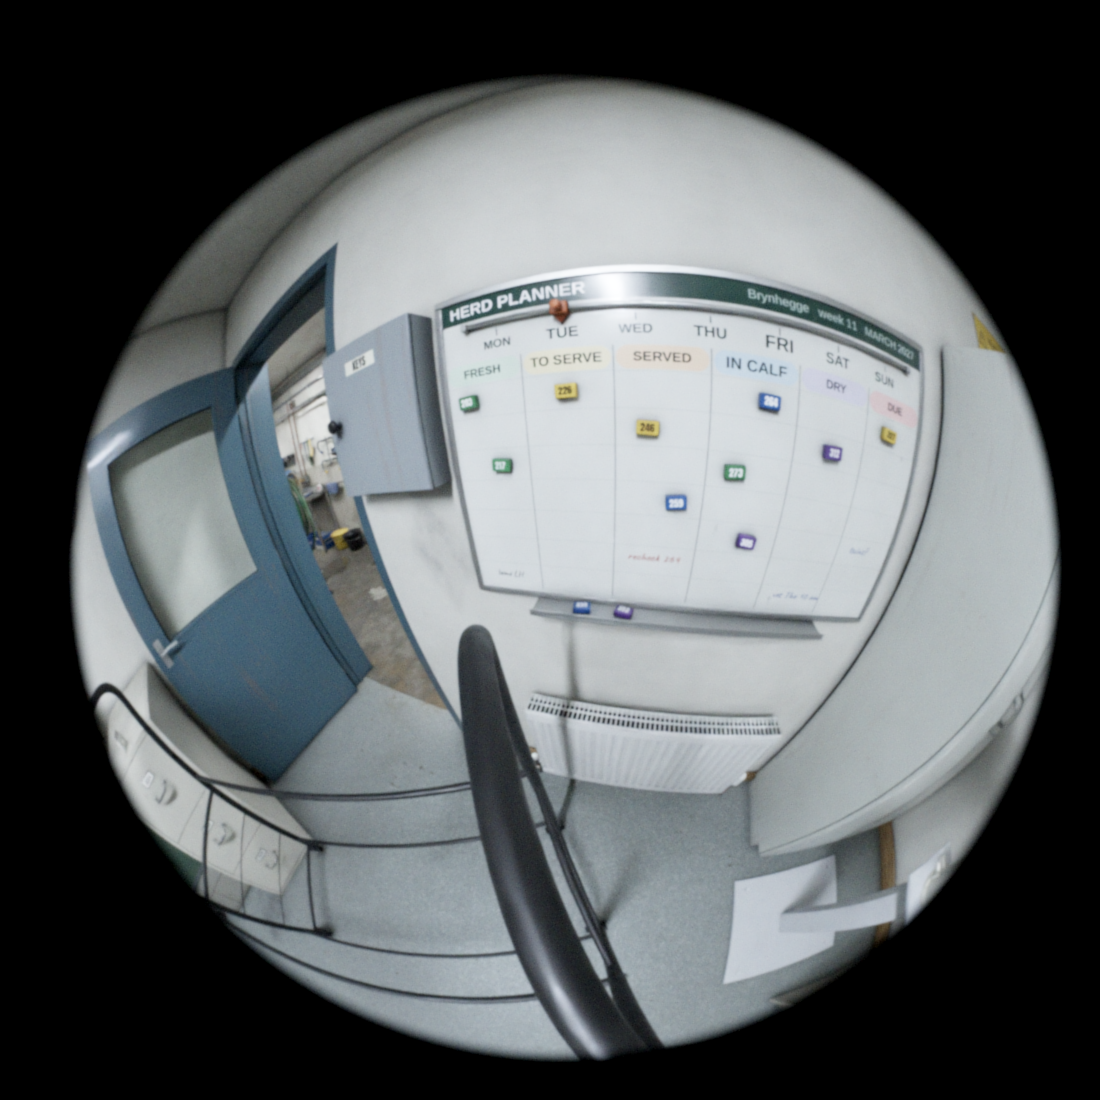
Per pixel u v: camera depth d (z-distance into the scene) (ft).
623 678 2.563
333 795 1.305
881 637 1.452
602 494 1.702
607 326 1.195
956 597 0.685
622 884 2.245
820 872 1.434
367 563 10.289
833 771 1.544
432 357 1.479
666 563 1.823
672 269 0.921
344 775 3.371
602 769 3.014
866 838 1.459
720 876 2.053
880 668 1.386
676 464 1.496
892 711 1.105
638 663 2.413
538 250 1.024
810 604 1.658
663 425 1.406
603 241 0.934
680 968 0.918
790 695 2.193
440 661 3.270
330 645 4.565
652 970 0.985
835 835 1.347
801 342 0.920
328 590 4.542
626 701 2.743
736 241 0.726
